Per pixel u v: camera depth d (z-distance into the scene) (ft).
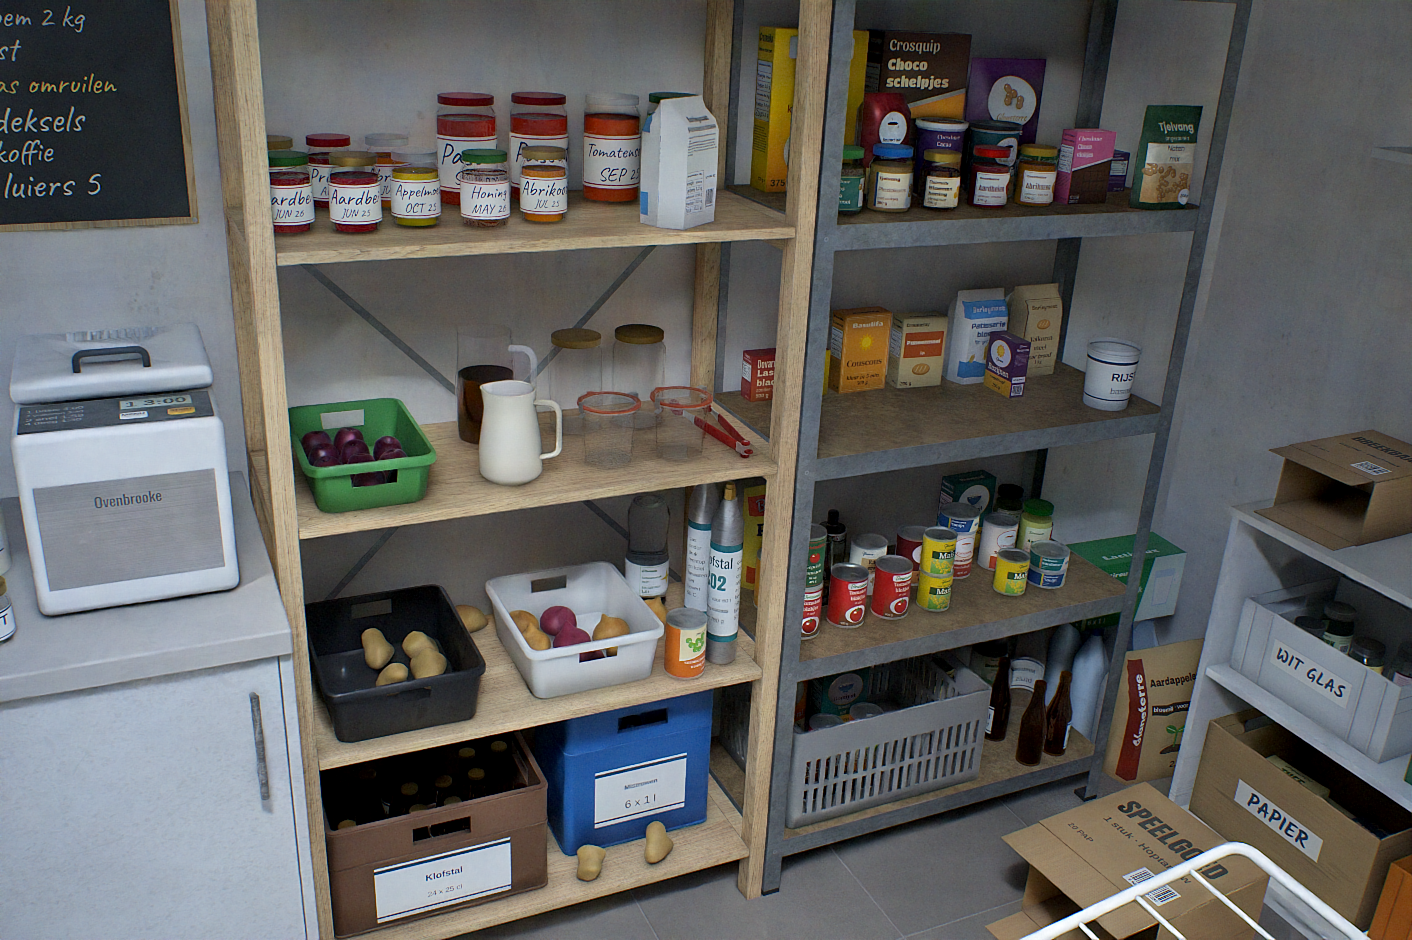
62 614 5.642
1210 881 7.710
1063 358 9.650
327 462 6.495
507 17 6.973
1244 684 8.625
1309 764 9.520
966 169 7.957
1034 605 8.732
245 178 5.468
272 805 5.987
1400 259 8.498
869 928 8.258
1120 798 8.455
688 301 8.101
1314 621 8.723
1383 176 8.536
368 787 8.142
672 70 7.491
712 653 7.784
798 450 7.284
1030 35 8.464
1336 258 8.954
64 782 5.503
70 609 5.571
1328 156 8.909
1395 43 8.330
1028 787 9.286
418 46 6.829
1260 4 9.212
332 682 7.384
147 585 5.677
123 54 6.206
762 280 8.276
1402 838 7.888
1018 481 9.920
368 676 7.464
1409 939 7.732
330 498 6.282
